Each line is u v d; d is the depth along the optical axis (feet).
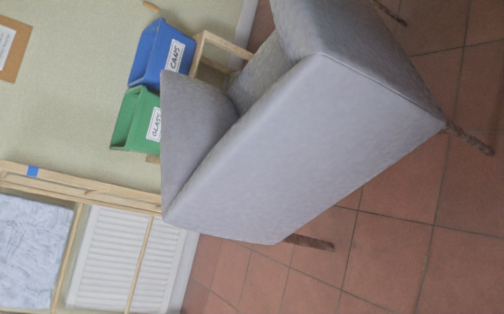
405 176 4.289
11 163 4.224
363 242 4.523
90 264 6.554
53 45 6.414
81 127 6.698
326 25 2.576
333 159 3.088
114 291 6.782
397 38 4.900
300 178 3.251
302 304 5.062
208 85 4.897
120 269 6.812
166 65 6.215
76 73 6.625
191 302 7.458
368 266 4.381
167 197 3.731
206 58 7.702
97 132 6.840
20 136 6.206
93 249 6.557
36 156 6.342
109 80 6.918
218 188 3.255
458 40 4.153
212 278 7.055
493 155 3.534
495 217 3.383
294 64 2.765
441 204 3.856
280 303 5.410
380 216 4.423
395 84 2.649
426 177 4.074
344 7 3.100
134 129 5.920
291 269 5.403
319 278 4.937
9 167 4.207
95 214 6.552
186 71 6.434
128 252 6.874
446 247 3.695
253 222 3.783
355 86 2.502
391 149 3.100
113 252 6.735
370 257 4.390
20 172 4.264
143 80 6.095
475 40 3.979
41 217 5.601
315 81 2.439
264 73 4.200
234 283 6.445
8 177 5.363
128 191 4.917
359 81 2.480
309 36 2.439
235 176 3.139
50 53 6.395
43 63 6.345
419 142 3.096
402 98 2.667
